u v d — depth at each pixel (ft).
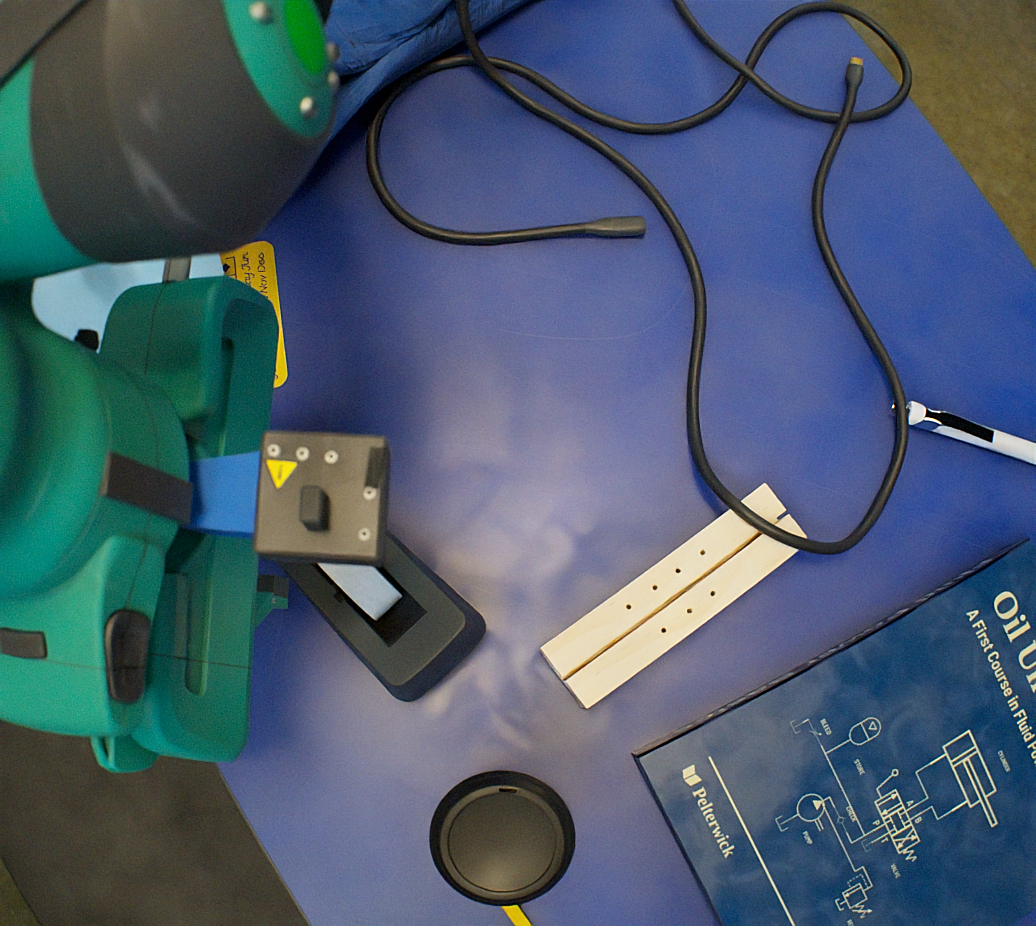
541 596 1.889
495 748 1.826
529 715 1.840
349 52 1.942
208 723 1.257
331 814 1.795
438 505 1.926
